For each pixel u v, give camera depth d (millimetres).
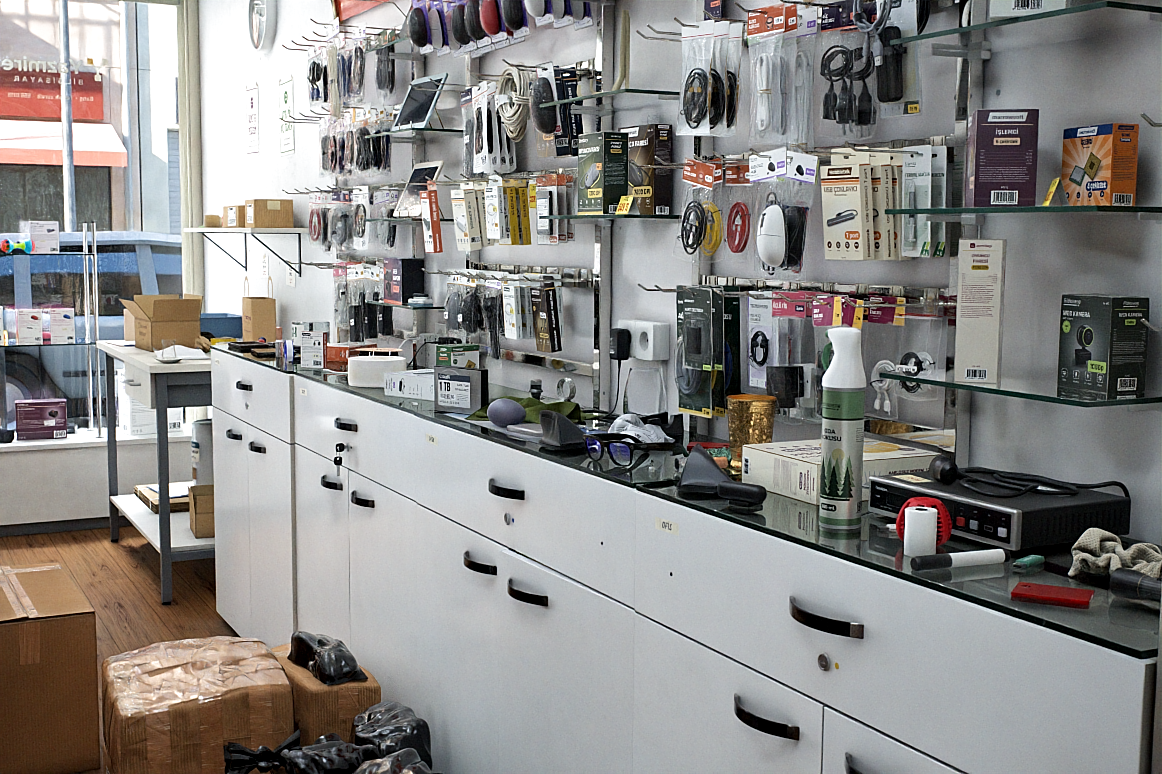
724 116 2497
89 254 6370
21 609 3546
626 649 2279
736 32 2486
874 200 2199
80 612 3542
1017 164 1879
